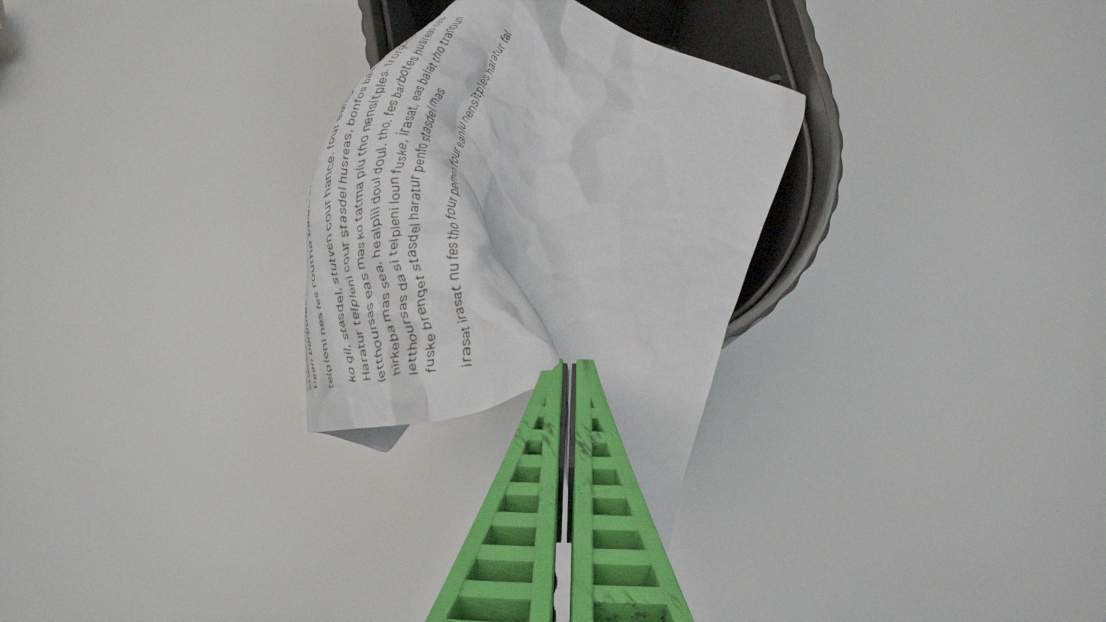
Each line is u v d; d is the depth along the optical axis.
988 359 0.393
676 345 0.221
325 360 0.225
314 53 0.435
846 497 0.388
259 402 0.409
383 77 0.224
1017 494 0.383
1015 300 0.397
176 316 0.417
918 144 0.411
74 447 0.410
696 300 0.230
